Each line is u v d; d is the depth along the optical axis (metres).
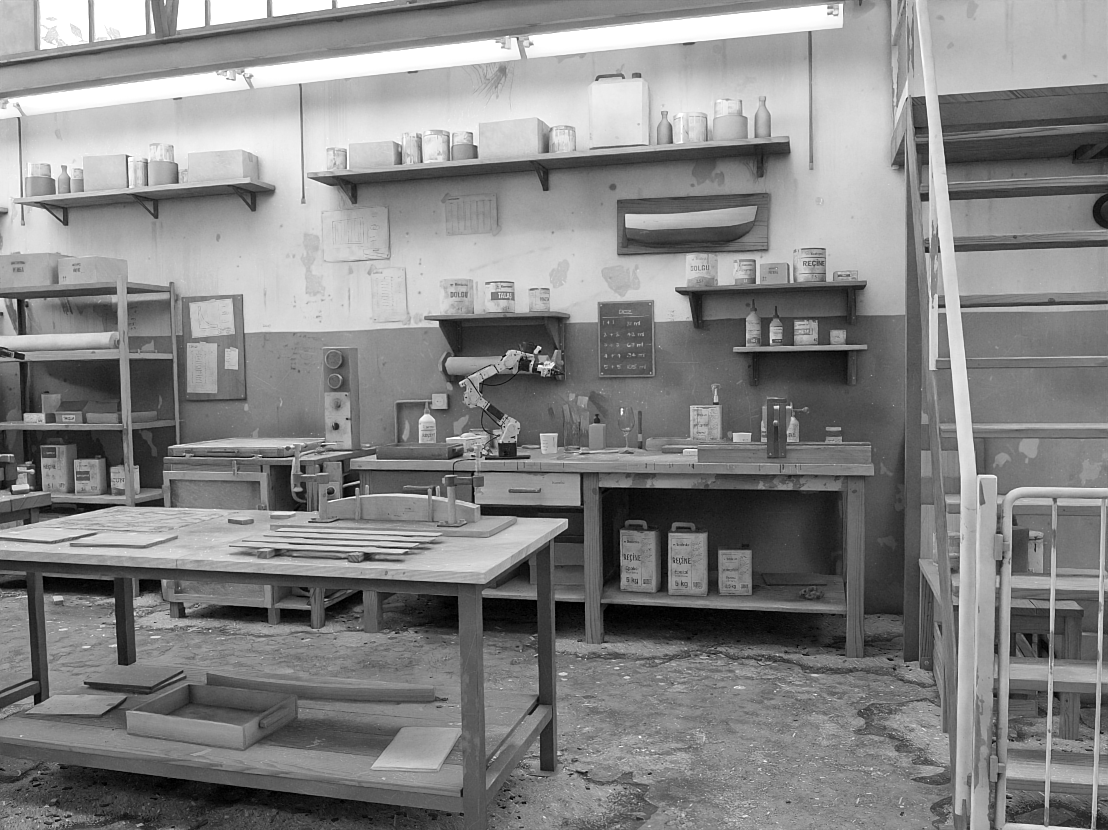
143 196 5.613
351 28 3.771
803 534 4.872
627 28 4.359
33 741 2.689
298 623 4.797
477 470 2.789
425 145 5.058
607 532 5.139
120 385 5.890
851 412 4.776
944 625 2.818
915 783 2.873
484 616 4.919
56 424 5.462
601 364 5.085
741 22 4.301
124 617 3.394
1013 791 2.784
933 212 3.076
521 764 3.079
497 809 2.744
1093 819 2.278
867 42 4.650
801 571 4.886
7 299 6.079
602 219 5.045
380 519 2.950
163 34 3.954
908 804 2.736
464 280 5.020
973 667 2.431
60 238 5.944
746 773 2.978
